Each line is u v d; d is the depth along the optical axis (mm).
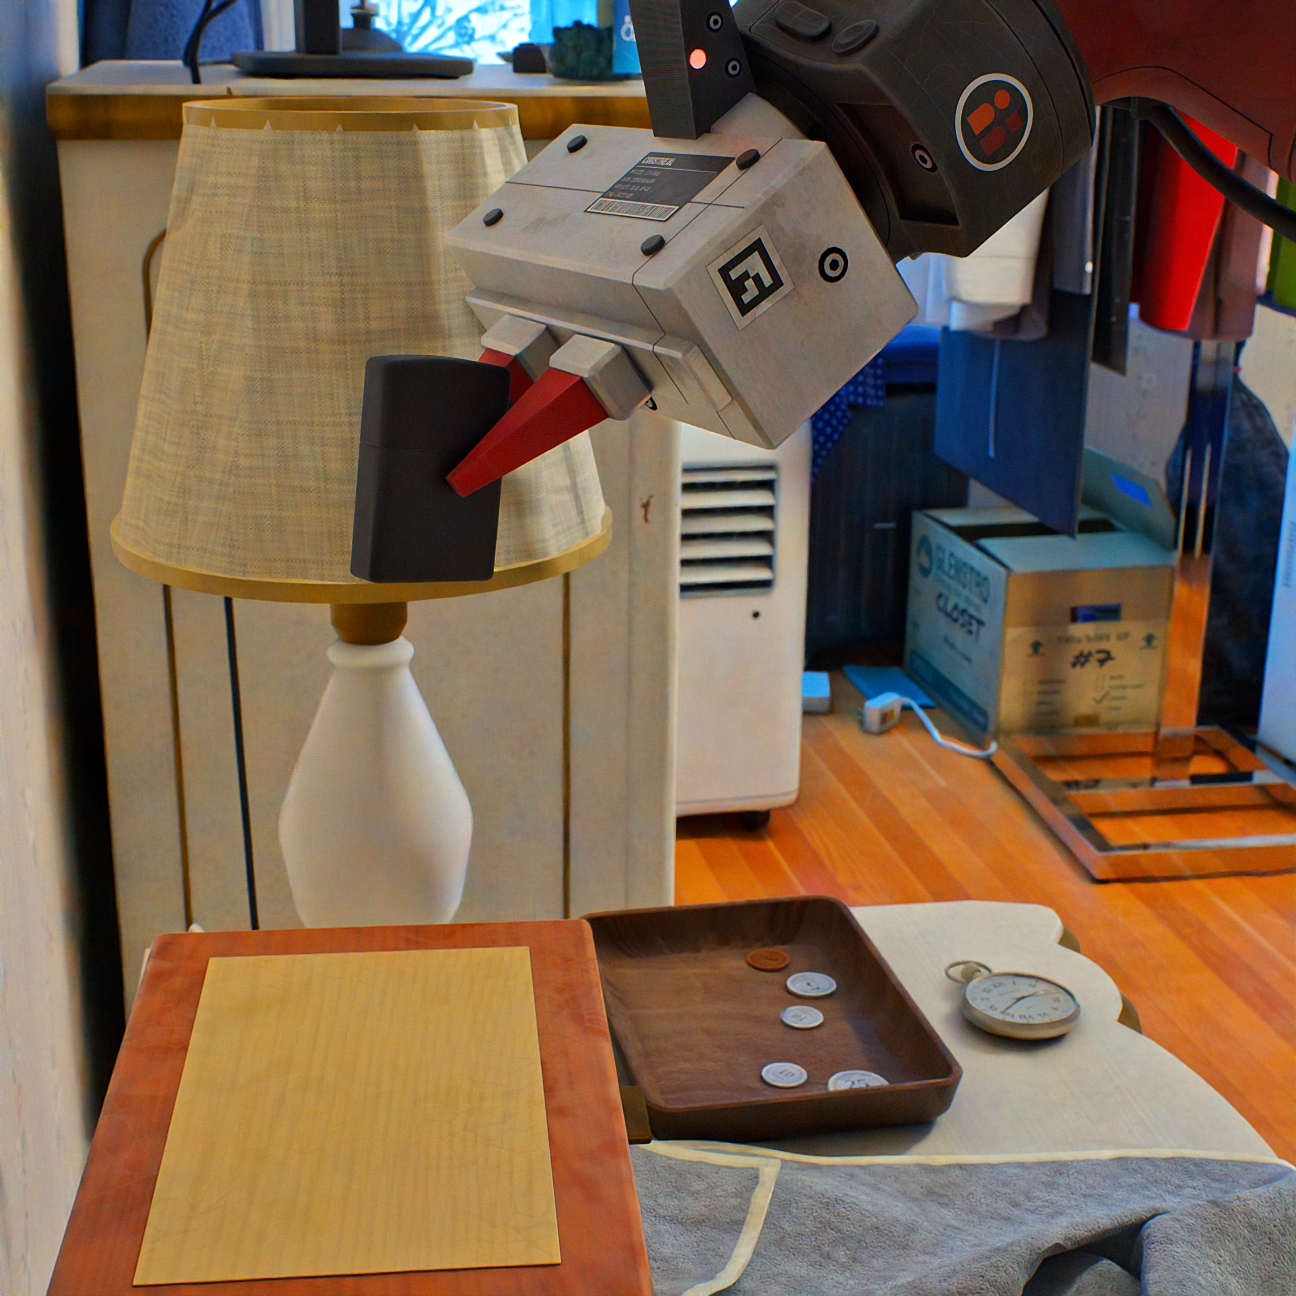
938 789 3153
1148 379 3992
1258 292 2583
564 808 1347
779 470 2763
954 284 2523
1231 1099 2256
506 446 484
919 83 464
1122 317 2537
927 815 3050
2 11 1170
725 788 2901
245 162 653
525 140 1206
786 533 2799
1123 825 3020
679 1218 672
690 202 469
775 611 2833
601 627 1314
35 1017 1065
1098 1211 687
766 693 2869
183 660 1263
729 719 2868
